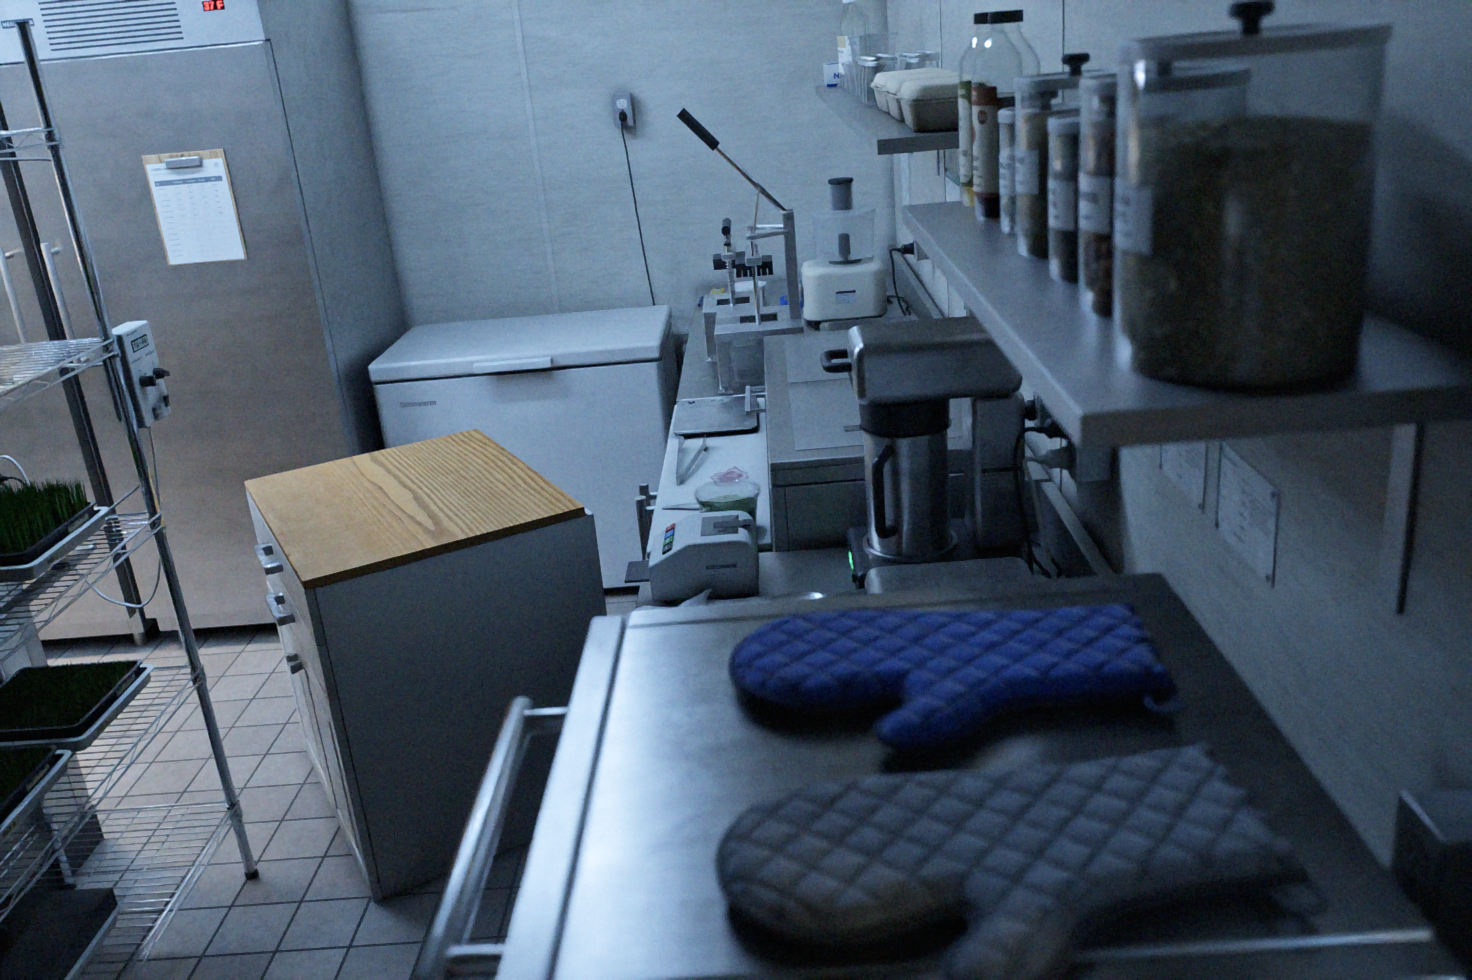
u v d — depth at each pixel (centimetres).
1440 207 83.4
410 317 442.0
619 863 70.7
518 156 422.3
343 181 388.5
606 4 405.3
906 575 169.3
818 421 227.4
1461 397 76.2
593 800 76.9
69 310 359.6
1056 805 67.9
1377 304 93.1
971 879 62.9
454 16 406.8
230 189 346.8
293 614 277.2
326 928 266.0
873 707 84.4
